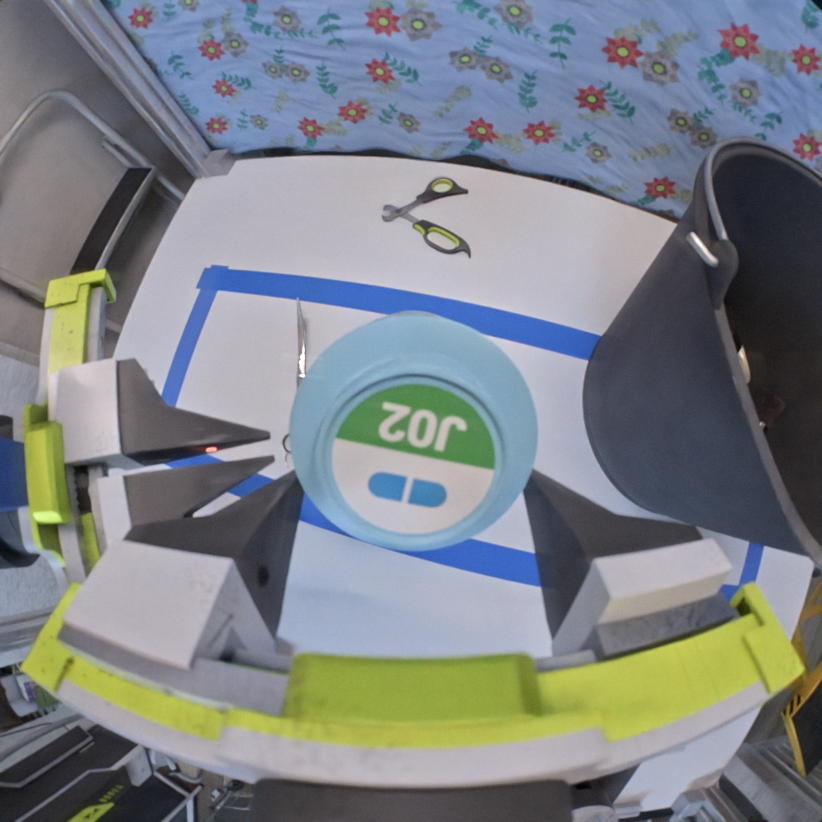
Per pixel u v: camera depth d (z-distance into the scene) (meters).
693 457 0.177
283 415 0.422
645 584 0.063
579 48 0.223
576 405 0.382
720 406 0.138
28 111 0.283
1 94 0.210
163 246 0.503
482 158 1.285
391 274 0.434
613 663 0.058
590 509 0.096
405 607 0.371
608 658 0.061
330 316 0.435
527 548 0.365
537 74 0.275
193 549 0.078
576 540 0.082
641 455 0.250
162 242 0.506
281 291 0.451
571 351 0.392
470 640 0.356
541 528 0.108
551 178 0.749
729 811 0.164
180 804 0.800
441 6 0.217
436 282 0.425
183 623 0.057
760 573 0.310
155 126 0.376
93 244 0.598
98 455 0.105
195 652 0.052
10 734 0.521
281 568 0.103
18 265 0.469
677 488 0.214
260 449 0.420
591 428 0.357
